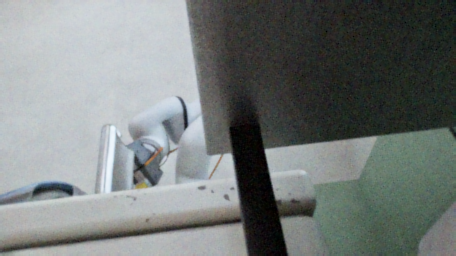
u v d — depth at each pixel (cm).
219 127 37.7
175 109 96.0
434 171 84.4
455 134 57.5
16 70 173.0
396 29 30.5
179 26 187.0
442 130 79.7
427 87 36.4
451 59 33.8
